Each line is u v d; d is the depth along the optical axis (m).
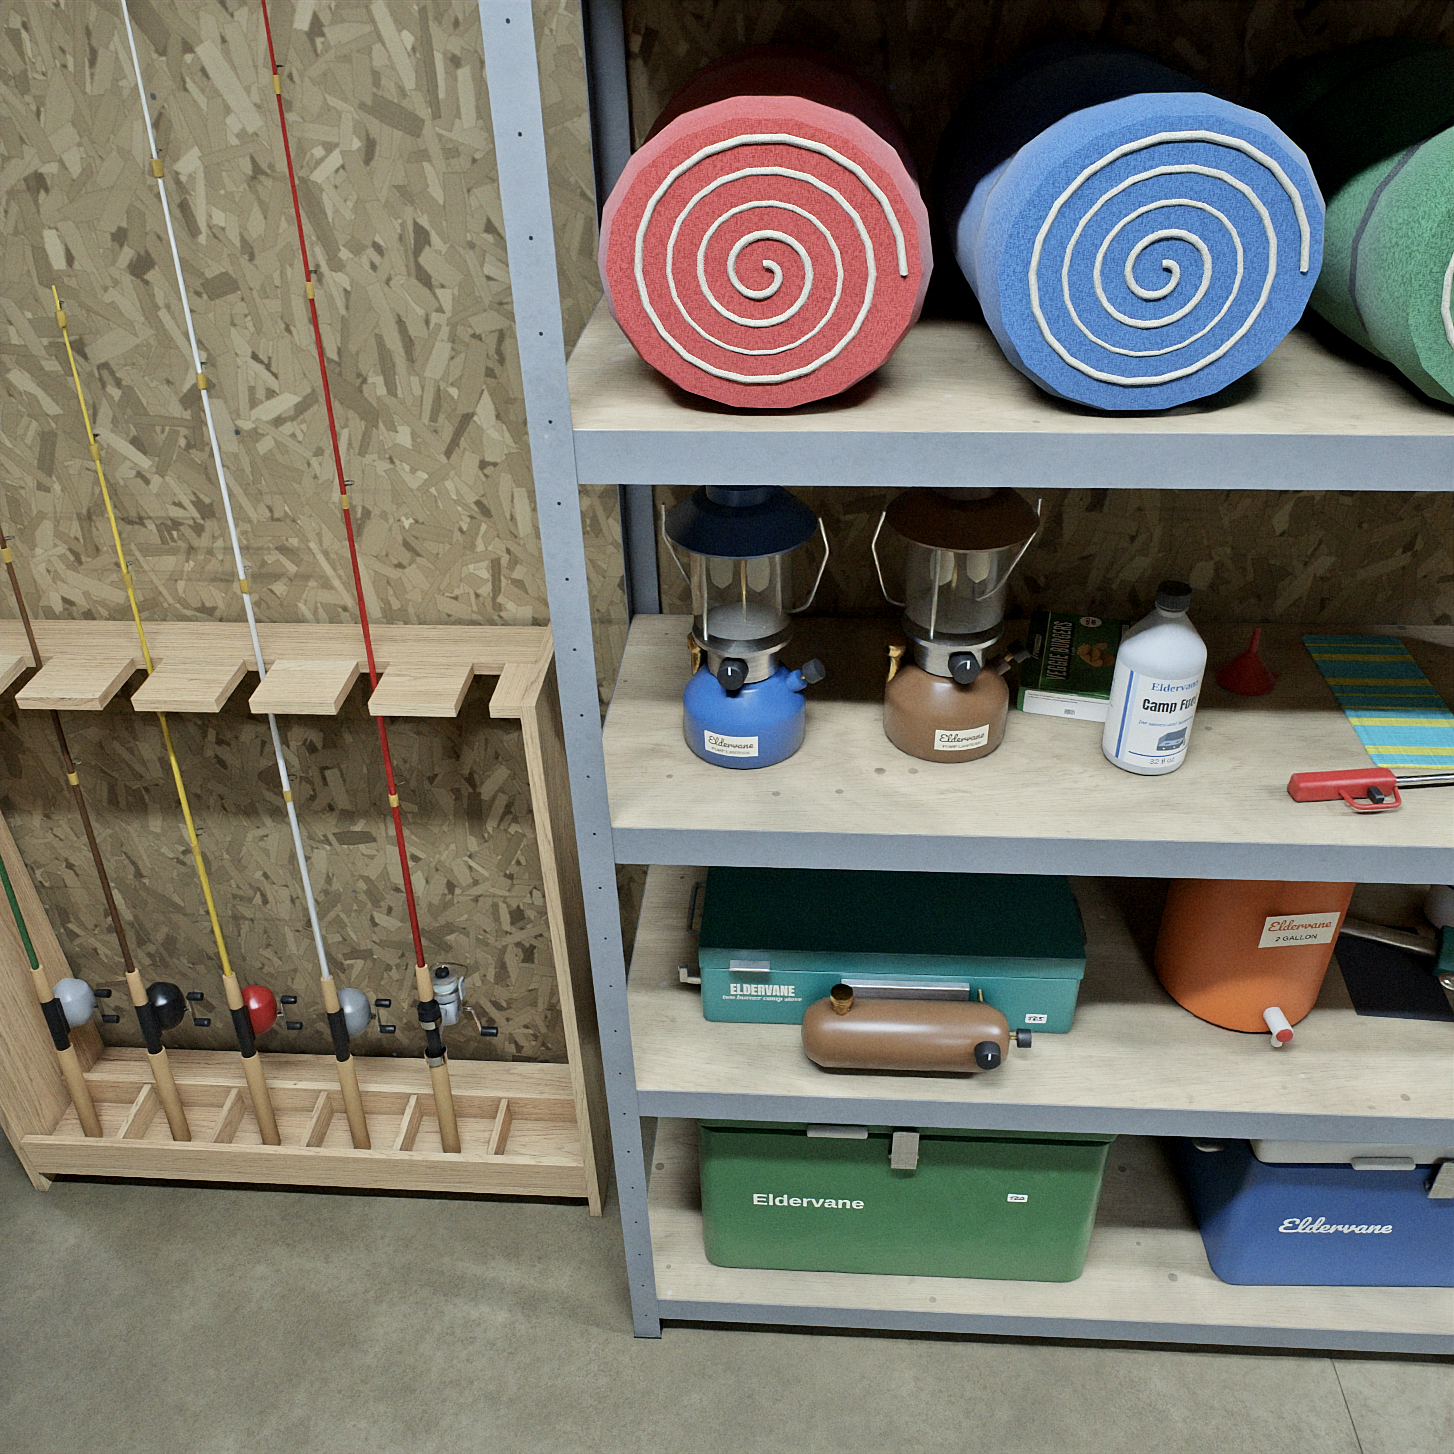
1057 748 1.452
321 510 1.682
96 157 1.446
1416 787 1.379
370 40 1.360
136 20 1.363
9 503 1.705
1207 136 0.960
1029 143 1.035
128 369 1.587
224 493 1.574
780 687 1.411
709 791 1.399
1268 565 1.642
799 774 1.421
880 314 1.054
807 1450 1.767
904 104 1.364
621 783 1.414
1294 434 1.064
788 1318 1.858
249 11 1.351
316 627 1.755
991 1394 1.826
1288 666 1.585
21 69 1.397
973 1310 1.826
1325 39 1.304
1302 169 0.978
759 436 1.094
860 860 1.355
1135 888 1.875
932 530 1.280
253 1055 2.020
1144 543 1.635
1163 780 1.399
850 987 1.564
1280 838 1.314
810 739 1.476
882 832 1.335
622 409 1.139
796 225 1.017
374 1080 2.231
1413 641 1.628
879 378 1.192
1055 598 1.688
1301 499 1.588
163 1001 2.025
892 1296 1.846
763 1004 1.651
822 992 1.631
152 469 1.663
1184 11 1.298
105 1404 1.838
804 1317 1.854
